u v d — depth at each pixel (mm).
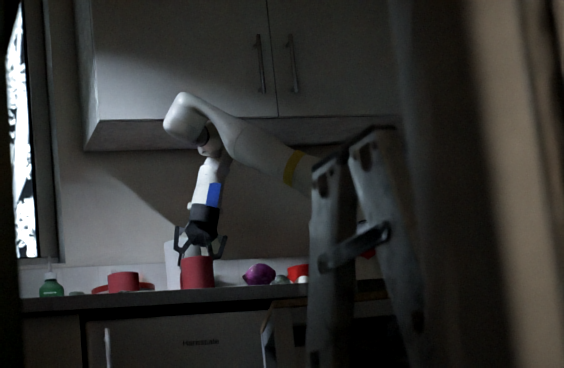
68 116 4276
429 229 1029
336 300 1975
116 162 4279
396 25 1091
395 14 1092
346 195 1965
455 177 981
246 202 4352
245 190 4361
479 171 955
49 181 4346
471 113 964
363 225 4082
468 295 966
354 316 3069
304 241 4369
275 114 4121
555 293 893
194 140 3544
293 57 4132
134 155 4298
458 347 982
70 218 4200
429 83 1015
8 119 1467
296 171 3298
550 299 896
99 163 4264
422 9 1024
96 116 4013
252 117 4109
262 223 4349
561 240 763
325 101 4172
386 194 1831
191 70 4089
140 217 4255
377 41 4263
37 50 4439
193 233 3780
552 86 780
